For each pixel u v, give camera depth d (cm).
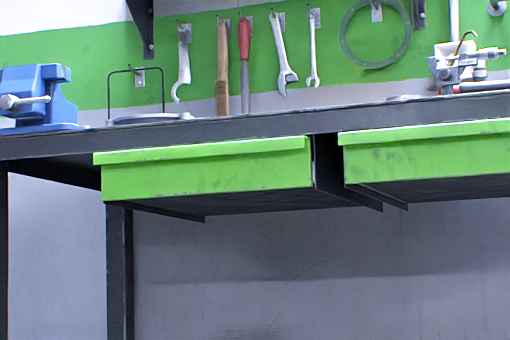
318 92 278.5
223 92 281.8
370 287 269.3
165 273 285.8
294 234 276.5
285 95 279.8
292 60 281.5
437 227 266.0
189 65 286.5
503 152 199.6
